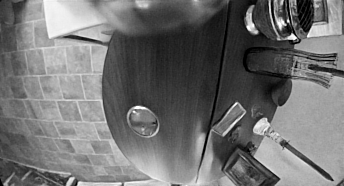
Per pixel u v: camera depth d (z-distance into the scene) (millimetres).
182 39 208
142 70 203
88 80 714
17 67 389
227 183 816
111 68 182
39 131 614
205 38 222
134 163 277
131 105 219
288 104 416
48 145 688
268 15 153
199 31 213
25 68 435
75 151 836
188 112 273
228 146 398
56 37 221
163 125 262
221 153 400
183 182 399
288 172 359
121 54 180
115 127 222
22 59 401
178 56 217
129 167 1151
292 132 383
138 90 214
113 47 171
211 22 213
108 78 185
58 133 713
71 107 713
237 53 262
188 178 397
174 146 300
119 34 167
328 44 235
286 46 326
